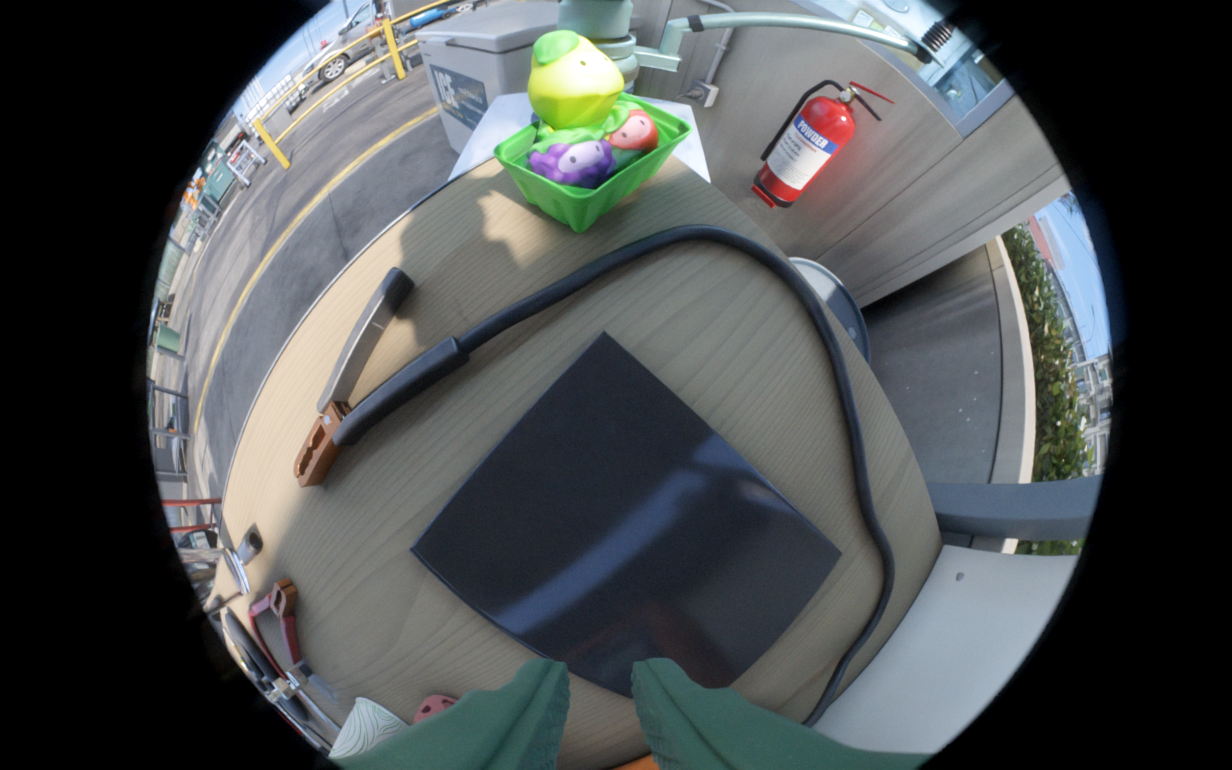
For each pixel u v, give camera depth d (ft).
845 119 1.214
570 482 0.452
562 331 0.526
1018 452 0.453
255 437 0.339
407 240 0.508
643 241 0.544
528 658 0.400
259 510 0.299
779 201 2.312
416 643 0.356
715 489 0.484
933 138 0.840
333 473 0.398
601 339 0.500
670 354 0.549
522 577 0.409
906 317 2.258
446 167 3.723
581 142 0.395
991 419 0.736
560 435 0.463
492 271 0.526
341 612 0.320
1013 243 1.761
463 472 0.456
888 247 2.016
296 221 3.015
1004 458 0.534
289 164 3.005
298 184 3.110
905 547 0.571
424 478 0.441
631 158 0.487
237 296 2.379
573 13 0.455
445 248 0.519
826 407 0.587
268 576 0.247
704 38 1.529
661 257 0.584
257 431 0.345
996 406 0.730
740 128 2.327
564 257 0.552
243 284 2.467
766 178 2.199
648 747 0.361
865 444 0.592
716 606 0.445
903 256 1.922
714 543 0.467
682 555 0.456
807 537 0.494
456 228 0.530
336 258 3.146
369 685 0.263
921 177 1.219
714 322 0.575
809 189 2.328
